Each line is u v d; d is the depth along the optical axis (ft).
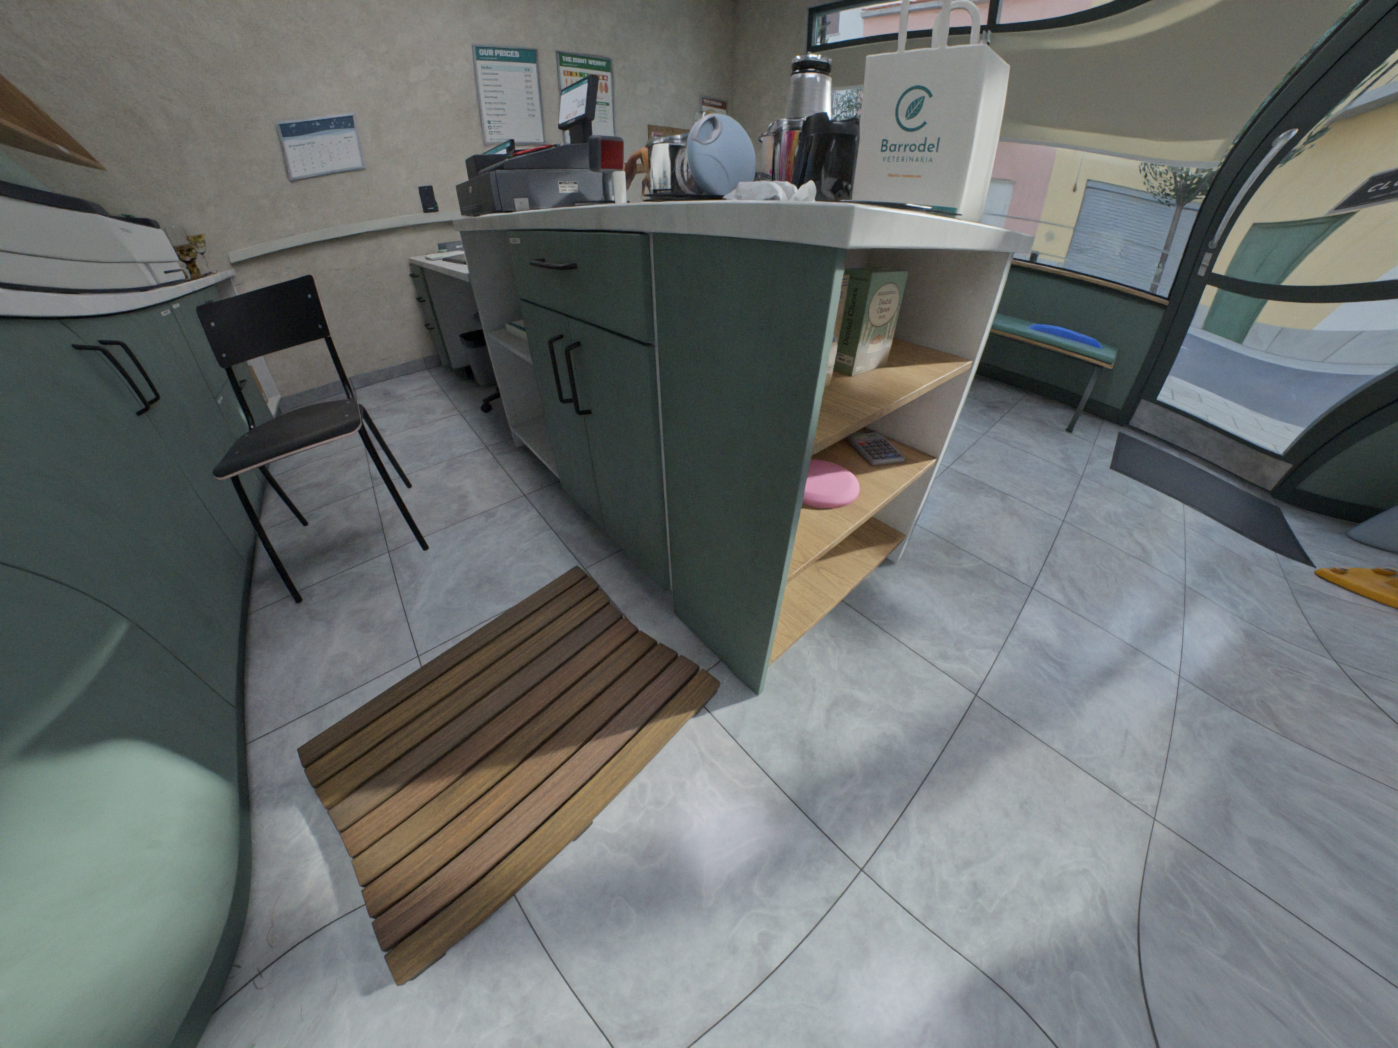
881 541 3.801
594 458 3.416
